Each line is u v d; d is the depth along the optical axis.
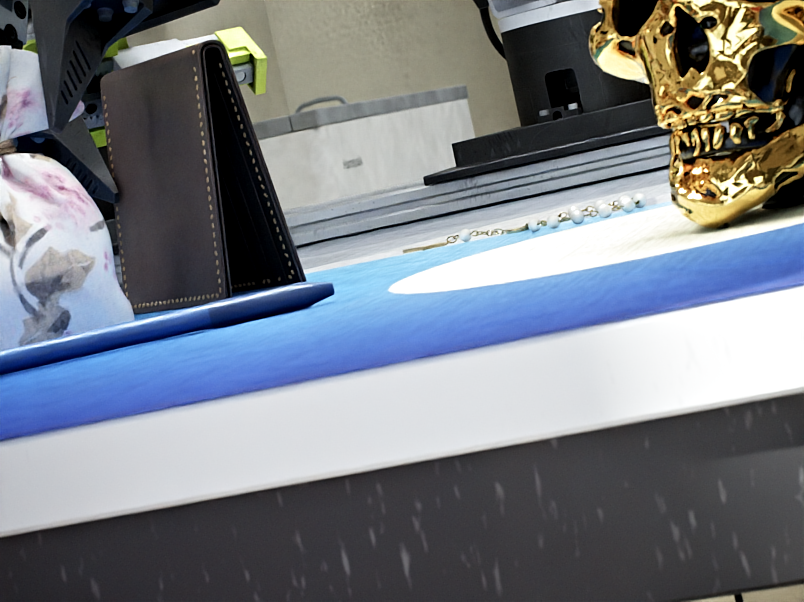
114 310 0.867
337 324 0.675
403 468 0.537
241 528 0.550
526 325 0.541
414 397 0.523
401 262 0.920
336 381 0.528
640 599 0.525
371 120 3.748
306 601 0.548
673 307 0.505
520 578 0.532
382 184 3.736
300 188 3.470
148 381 0.626
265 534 0.549
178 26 4.748
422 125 4.082
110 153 0.987
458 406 0.520
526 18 1.290
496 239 0.930
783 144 0.699
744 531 0.516
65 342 0.777
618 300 0.551
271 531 0.548
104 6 0.885
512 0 1.336
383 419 0.526
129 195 0.975
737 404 0.512
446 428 0.522
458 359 0.519
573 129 1.261
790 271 0.526
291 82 5.381
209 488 0.540
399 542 0.540
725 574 0.519
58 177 0.866
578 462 0.524
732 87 0.691
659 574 0.523
